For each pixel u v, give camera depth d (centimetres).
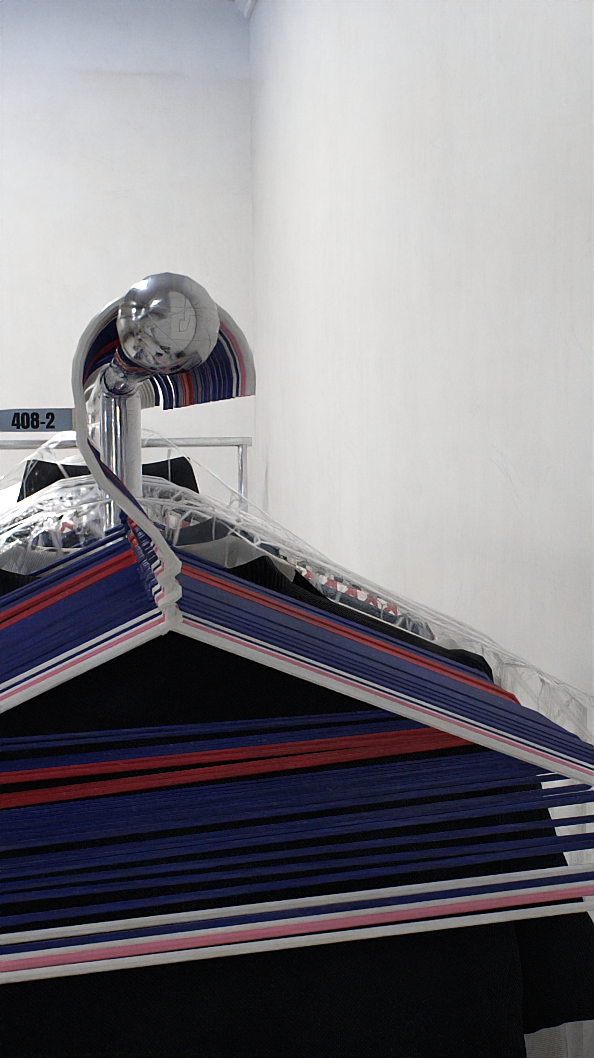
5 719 75.4
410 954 82.8
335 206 264.8
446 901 46.3
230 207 388.1
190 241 387.2
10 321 381.5
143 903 46.7
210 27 383.7
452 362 184.8
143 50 381.4
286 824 55.4
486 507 170.9
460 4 176.9
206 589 57.7
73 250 382.6
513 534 160.4
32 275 381.4
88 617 50.3
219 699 78.1
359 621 80.5
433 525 196.8
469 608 179.5
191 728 73.9
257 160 374.9
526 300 153.8
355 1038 82.0
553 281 145.0
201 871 78.6
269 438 364.5
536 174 149.5
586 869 49.7
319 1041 81.0
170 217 385.9
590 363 135.1
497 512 166.4
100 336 46.9
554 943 83.8
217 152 386.5
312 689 79.3
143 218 384.8
